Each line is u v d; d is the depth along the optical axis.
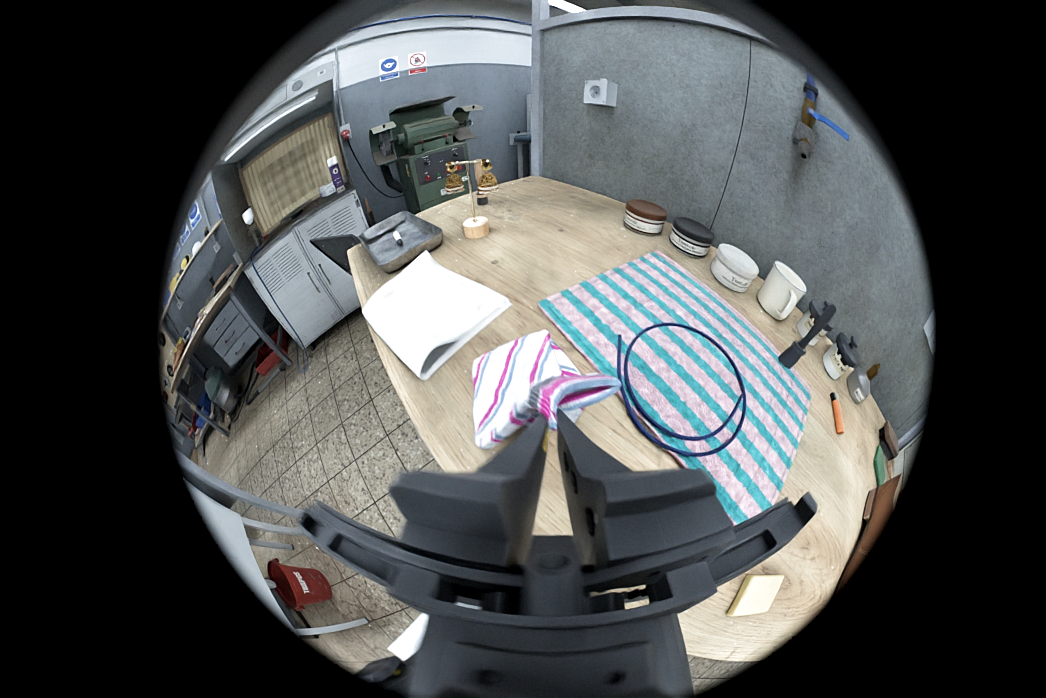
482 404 0.207
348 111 0.836
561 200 0.557
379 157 1.173
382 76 0.794
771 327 0.295
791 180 0.234
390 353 0.257
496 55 1.222
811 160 0.164
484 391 0.215
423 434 0.199
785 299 0.274
